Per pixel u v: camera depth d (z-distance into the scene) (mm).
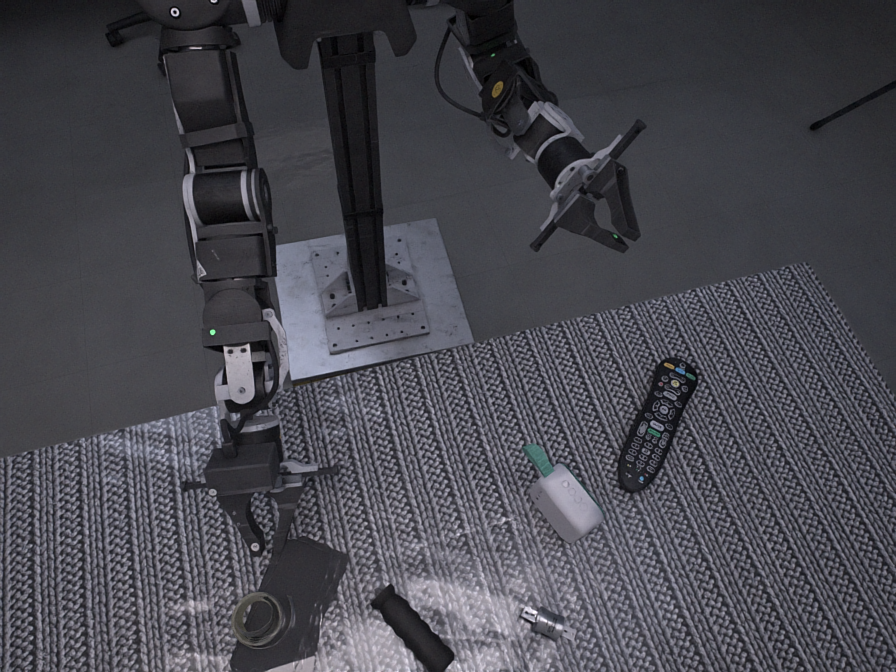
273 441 704
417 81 2232
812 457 875
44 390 1638
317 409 871
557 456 857
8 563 761
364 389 888
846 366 944
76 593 749
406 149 2082
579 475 847
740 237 1984
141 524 790
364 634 745
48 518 787
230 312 667
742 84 2312
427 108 2173
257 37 2297
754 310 981
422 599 766
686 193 2056
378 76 2234
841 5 2564
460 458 849
